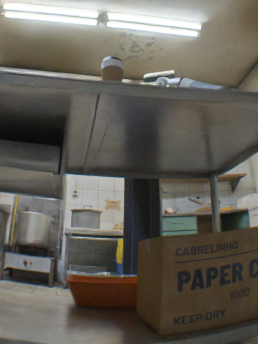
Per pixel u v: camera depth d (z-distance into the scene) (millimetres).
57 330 467
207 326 438
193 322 448
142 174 1361
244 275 515
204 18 3434
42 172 908
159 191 1656
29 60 4245
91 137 953
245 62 4097
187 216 2828
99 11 3405
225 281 510
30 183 1060
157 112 844
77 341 401
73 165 1303
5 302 681
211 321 446
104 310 727
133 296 782
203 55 4004
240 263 537
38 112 873
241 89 4500
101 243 3068
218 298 483
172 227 2746
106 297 780
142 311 605
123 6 3345
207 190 3581
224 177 3481
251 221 2626
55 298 894
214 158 1193
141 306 627
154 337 424
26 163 908
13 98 811
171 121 891
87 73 4454
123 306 767
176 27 3508
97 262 2918
